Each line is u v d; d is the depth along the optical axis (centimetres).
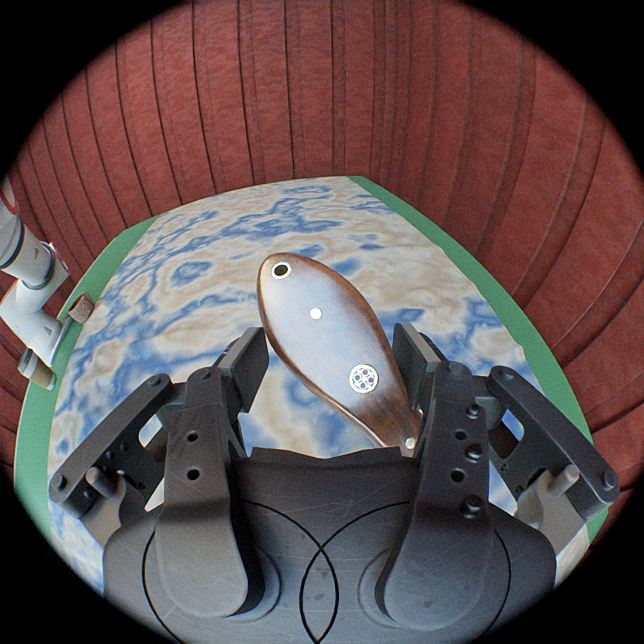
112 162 49.1
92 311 33.1
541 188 25.8
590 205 14.6
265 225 51.6
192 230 54.9
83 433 16.4
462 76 25.4
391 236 46.7
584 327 23.9
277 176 88.0
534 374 23.0
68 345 27.3
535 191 27.9
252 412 22.3
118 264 48.2
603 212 11.9
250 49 33.7
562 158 15.9
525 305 42.7
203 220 59.3
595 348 20.0
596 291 18.9
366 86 56.2
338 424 21.5
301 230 48.6
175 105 44.1
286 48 36.9
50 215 42.4
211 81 41.3
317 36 32.3
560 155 16.0
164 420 5.5
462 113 36.0
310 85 54.1
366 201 62.6
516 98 16.8
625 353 11.5
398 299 33.1
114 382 23.0
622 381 11.5
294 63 44.3
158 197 75.7
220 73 39.4
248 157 76.8
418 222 53.3
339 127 74.4
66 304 38.1
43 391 18.3
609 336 16.1
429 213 75.1
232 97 51.2
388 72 49.3
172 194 77.8
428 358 6.7
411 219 54.4
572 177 16.5
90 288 41.7
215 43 25.1
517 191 33.3
